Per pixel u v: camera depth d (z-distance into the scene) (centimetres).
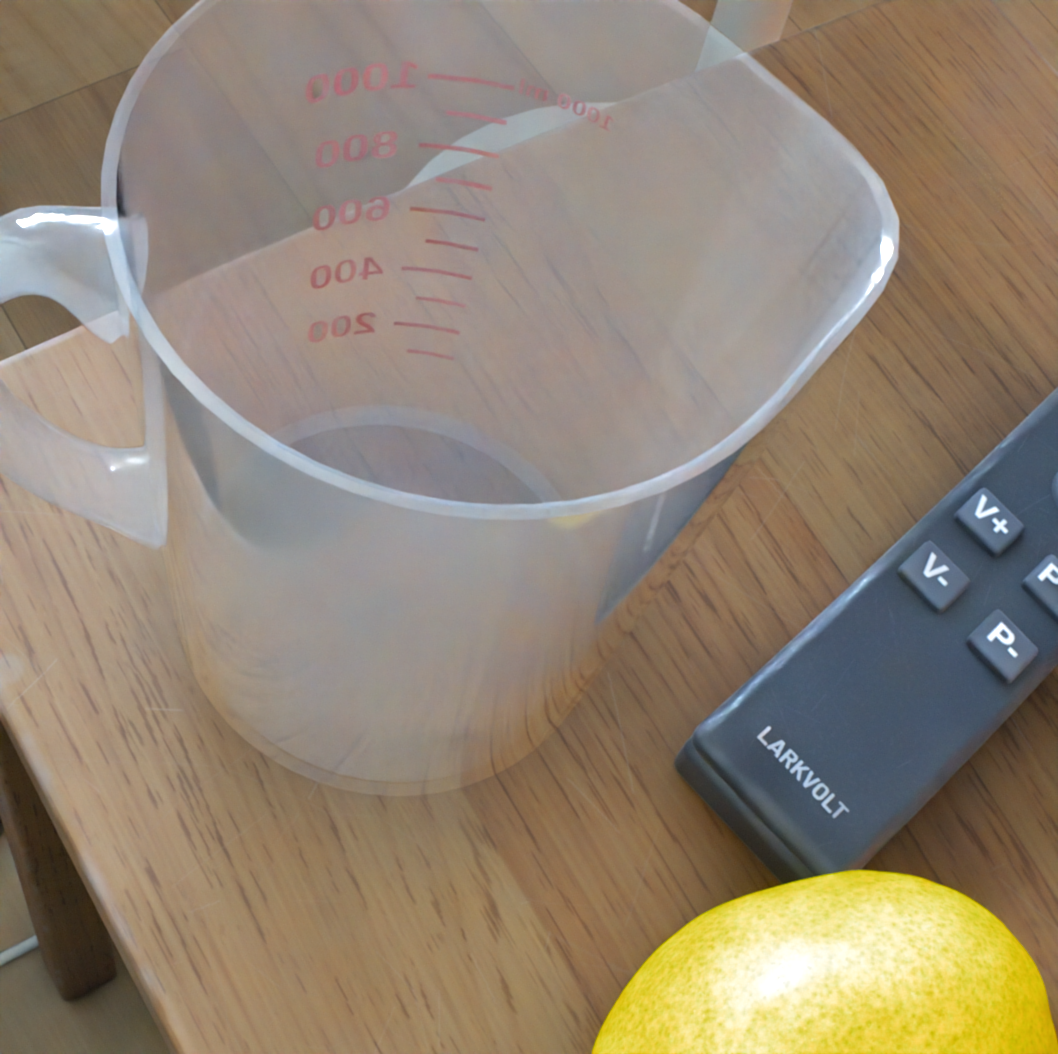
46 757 39.3
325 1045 36.5
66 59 112.7
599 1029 36.4
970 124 46.4
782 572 40.7
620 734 39.2
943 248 44.6
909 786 36.2
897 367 43.0
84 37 113.5
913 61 47.4
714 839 38.1
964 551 38.5
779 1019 29.5
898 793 36.2
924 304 43.8
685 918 37.4
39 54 112.9
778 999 29.7
